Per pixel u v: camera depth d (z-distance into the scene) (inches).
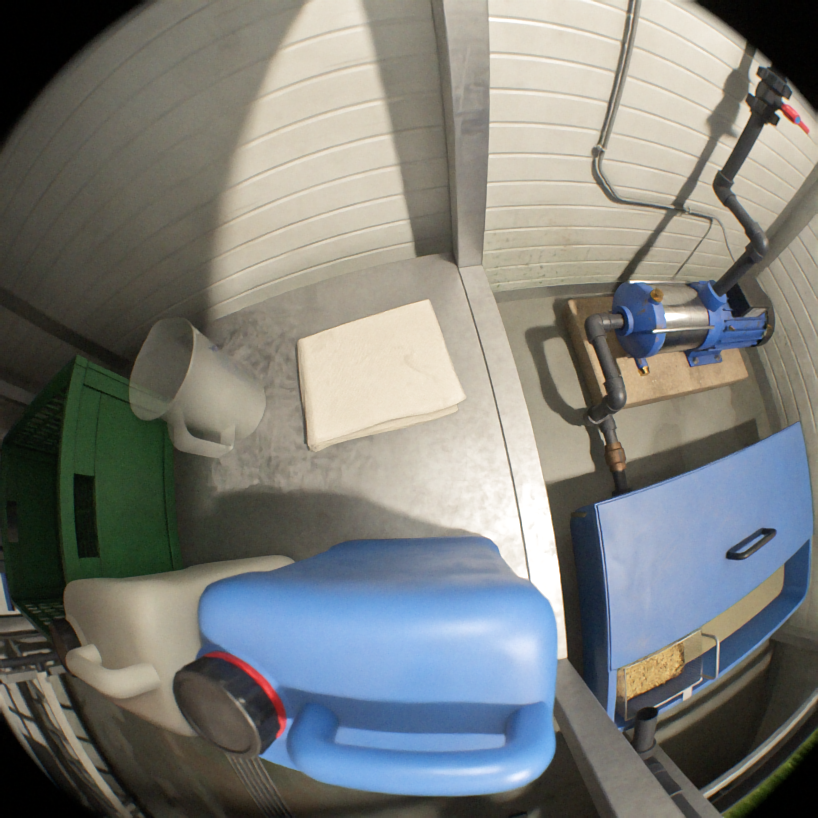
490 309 16.06
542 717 3.24
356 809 15.35
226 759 17.55
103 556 9.03
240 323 17.97
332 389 14.86
